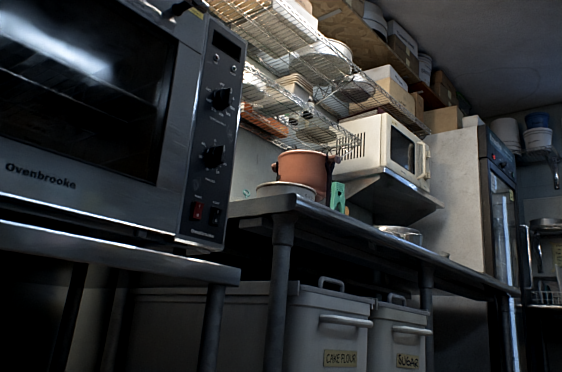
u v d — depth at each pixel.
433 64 3.365
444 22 2.931
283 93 1.801
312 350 1.111
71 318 1.349
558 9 2.770
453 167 2.864
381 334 1.372
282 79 1.950
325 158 1.492
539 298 3.424
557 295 3.364
